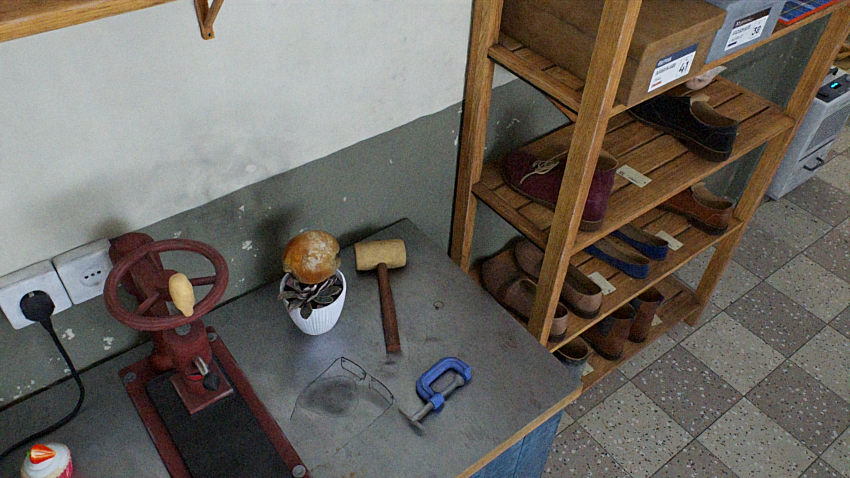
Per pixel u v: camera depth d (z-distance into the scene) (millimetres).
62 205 993
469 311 1324
